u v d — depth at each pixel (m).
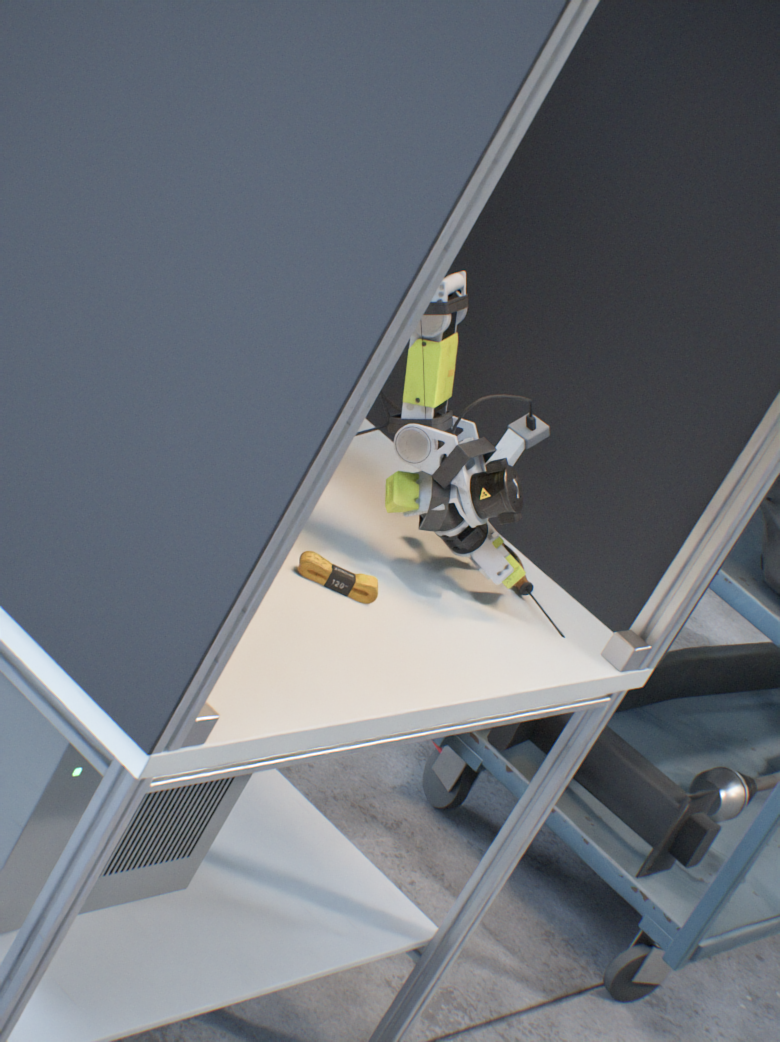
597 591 3.207
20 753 2.768
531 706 2.964
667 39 3.120
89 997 2.860
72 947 2.924
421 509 2.957
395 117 2.202
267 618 2.760
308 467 2.271
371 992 3.583
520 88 2.130
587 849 3.904
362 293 2.229
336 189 2.241
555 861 4.177
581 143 3.196
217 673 2.389
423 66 2.183
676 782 4.287
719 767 4.236
